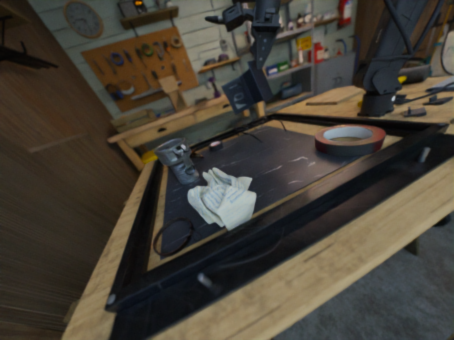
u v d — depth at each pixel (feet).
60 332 1.590
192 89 6.210
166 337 0.395
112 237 0.844
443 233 2.124
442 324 1.480
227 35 5.751
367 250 0.429
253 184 0.868
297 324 1.812
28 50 3.070
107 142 4.457
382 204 0.534
